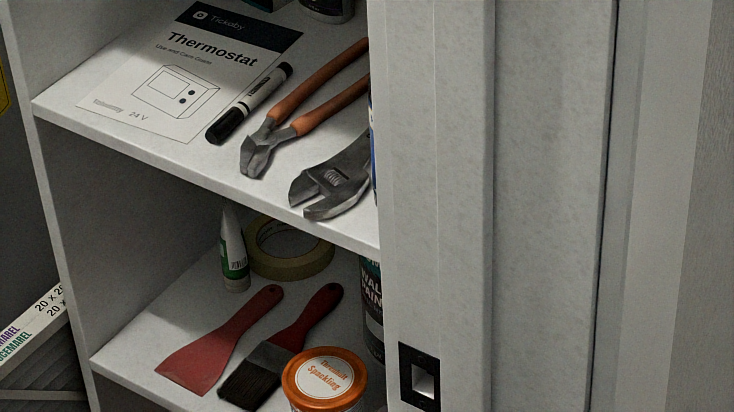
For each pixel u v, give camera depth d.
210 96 1.590
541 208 0.897
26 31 1.560
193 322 1.885
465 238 0.933
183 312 1.899
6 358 1.750
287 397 1.690
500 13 0.830
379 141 0.953
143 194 1.825
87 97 1.598
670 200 0.921
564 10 0.803
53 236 1.729
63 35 1.609
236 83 1.605
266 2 1.693
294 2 1.719
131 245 1.840
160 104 1.583
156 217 1.864
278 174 1.491
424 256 0.983
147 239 1.864
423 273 0.993
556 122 0.851
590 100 0.828
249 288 1.927
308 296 1.911
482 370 0.997
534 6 0.813
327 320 1.878
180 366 1.825
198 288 1.931
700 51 0.872
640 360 0.984
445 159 0.903
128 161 1.778
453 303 0.975
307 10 1.687
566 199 0.881
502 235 0.929
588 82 0.821
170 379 1.812
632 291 0.919
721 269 1.142
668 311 0.999
